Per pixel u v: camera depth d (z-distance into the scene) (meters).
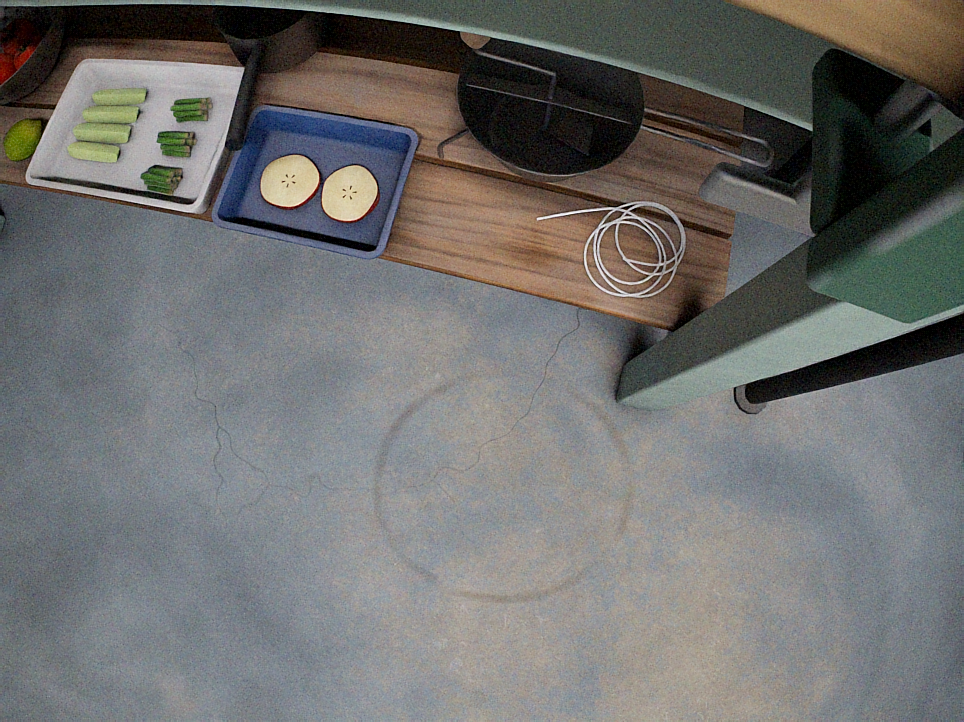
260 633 0.853
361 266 0.941
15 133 0.671
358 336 0.924
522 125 0.716
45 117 0.734
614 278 0.686
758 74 0.175
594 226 0.699
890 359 0.526
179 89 0.731
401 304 0.931
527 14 0.181
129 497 0.884
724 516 0.879
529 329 0.925
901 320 0.108
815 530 0.873
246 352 0.920
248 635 0.852
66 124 0.711
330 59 0.737
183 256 0.946
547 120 0.684
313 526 0.879
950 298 0.090
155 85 0.732
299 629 0.855
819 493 0.883
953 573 0.854
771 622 0.851
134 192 0.707
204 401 0.908
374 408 0.907
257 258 0.944
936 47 0.059
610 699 0.836
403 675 0.844
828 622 0.848
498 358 0.918
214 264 0.943
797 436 0.897
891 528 0.871
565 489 0.888
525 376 0.914
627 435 0.900
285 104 0.727
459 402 0.908
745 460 0.892
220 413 0.906
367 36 0.743
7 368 0.917
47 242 0.954
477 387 0.911
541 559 0.872
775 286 0.410
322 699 0.837
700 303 0.684
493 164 0.711
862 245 0.090
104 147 0.706
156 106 0.727
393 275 0.938
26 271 0.946
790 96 0.179
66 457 0.893
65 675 0.832
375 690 0.840
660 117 0.723
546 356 0.918
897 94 0.096
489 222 0.699
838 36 0.066
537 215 0.701
